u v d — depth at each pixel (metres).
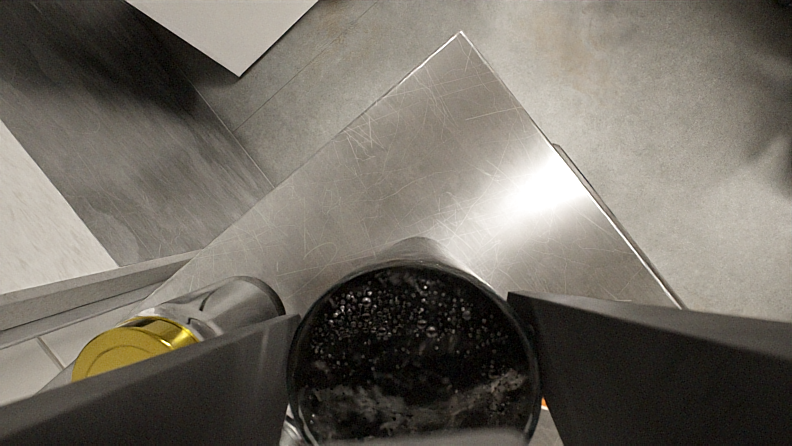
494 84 0.232
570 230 0.235
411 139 0.241
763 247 1.050
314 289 0.257
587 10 1.041
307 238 0.254
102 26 0.870
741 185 1.041
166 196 0.629
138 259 0.482
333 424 0.105
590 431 0.071
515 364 0.097
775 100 1.013
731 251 1.060
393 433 0.106
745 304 1.069
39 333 0.393
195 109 1.021
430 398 0.101
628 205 1.077
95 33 0.815
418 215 0.245
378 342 0.103
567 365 0.078
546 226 0.237
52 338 0.410
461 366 0.100
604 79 1.053
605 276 0.236
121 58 0.841
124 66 0.827
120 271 0.445
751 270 1.059
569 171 0.232
